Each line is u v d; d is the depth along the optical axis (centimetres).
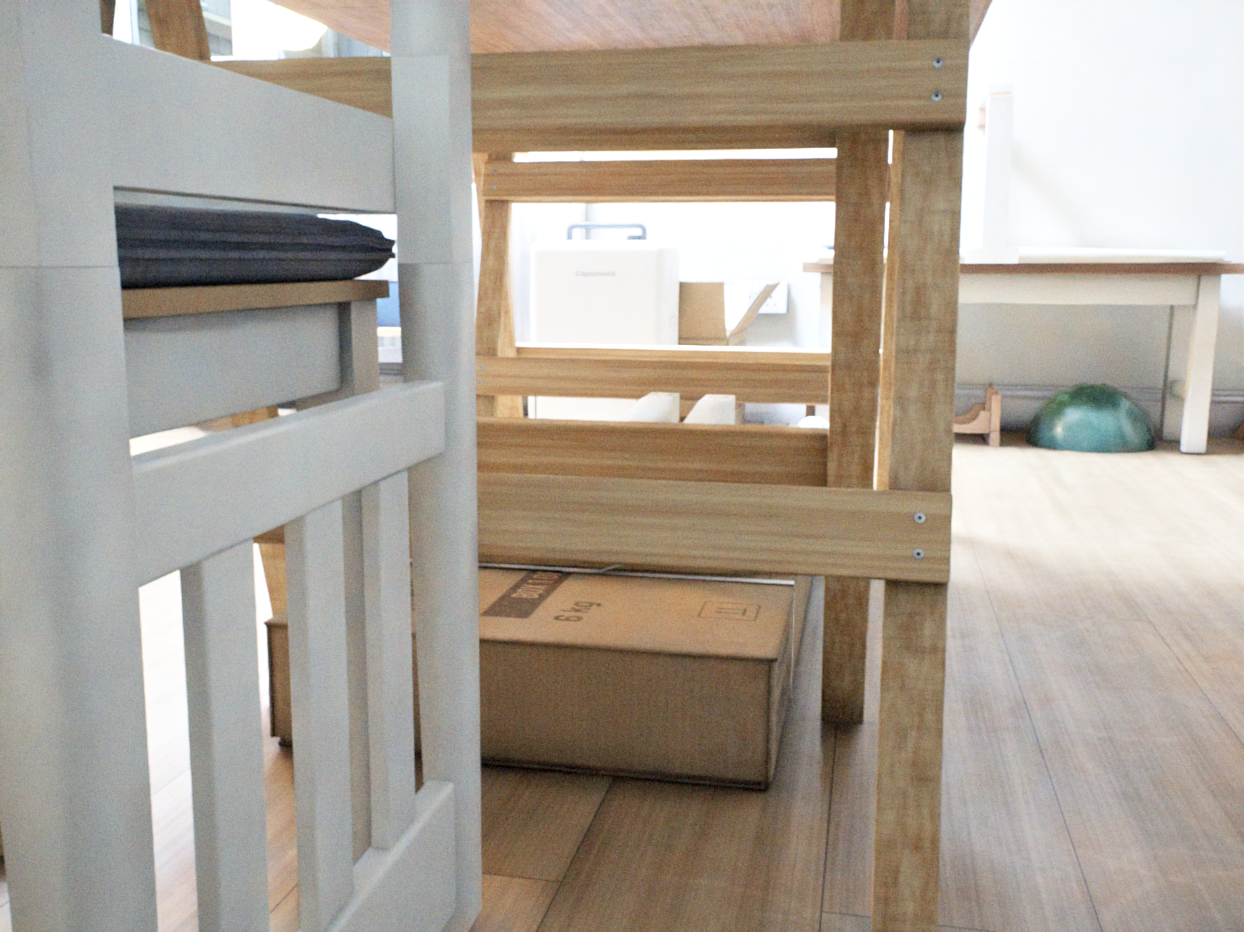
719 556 83.8
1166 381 313.2
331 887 62.5
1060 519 219.2
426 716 79.4
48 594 39.5
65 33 38.3
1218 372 320.7
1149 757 114.9
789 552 82.9
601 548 85.5
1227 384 320.8
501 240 193.9
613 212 346.0
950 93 84.1
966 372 333.6
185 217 56.2
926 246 84.9
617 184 189.4
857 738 118.7
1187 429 291.3
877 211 99.6
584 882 91.2
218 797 51.1
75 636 39.9
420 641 78.6
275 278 65.9
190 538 47.5
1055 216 322.4
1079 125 317.5
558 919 86.1
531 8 150.1
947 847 97.0
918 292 84.7
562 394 187.5
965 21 86.1
